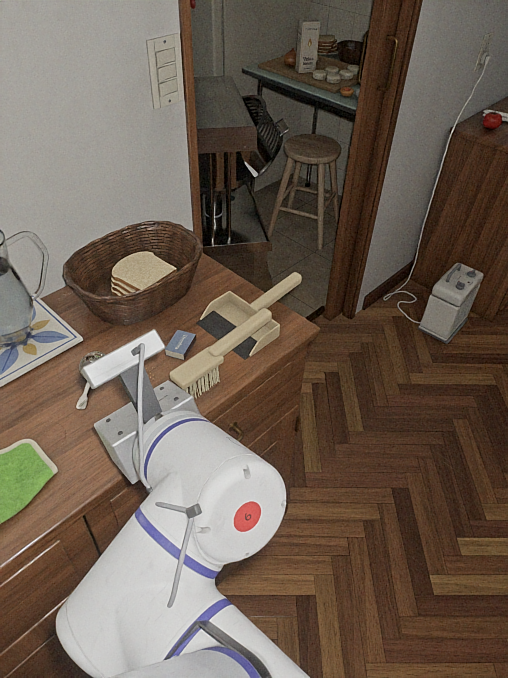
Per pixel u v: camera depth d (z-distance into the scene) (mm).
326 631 1391
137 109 989
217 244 1998
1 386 862
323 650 1359
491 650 1370
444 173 2094
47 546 731
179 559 449
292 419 1163
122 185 1053
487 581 1495
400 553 1546
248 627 455
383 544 1564
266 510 492
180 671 311
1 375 863
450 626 1408
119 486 758
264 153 1853
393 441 1826
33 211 942
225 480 462
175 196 1173
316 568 1508
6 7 750
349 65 2249
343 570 1506
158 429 566
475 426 1881
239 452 497
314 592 1461
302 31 2119
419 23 1516
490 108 2119
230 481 463
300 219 2826
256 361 918
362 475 1727
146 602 451
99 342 940
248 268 2096
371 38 1500
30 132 866
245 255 2049
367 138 1708
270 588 1465
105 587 464
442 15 1582
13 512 696
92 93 909
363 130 1668
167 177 1128
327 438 1827
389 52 1552
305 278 2463
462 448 1813
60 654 921
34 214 947
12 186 891
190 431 542
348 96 2086
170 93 1018
